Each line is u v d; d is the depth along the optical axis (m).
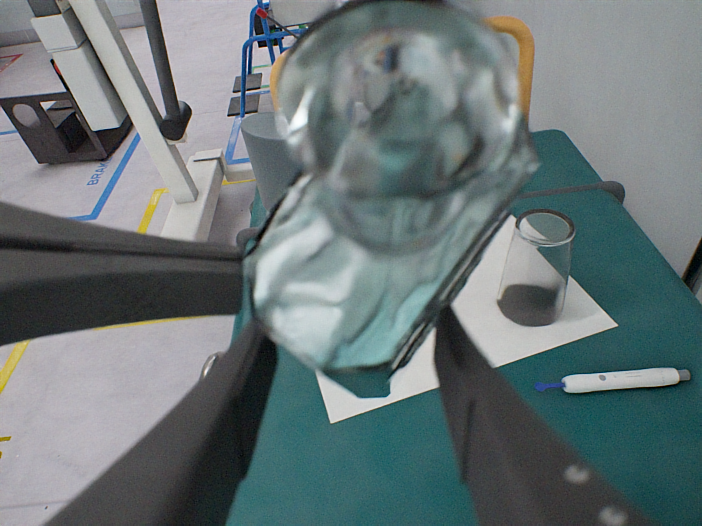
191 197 1.593
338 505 0.435
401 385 0.516
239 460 0.096
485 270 0.623
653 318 0.538
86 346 1.451
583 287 0.582
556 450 0.075
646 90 0.837
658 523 0.393
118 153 2.357
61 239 0.126
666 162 0.807
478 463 0.086
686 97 0.740
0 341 0.123
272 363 0.127
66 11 1.192
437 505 0.424
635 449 0.438
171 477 0.070
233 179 1.872
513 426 0.081
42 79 3.317
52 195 2.139
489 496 0.079
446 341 0.113
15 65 3.633
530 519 0.064
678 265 0.809
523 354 0.524
